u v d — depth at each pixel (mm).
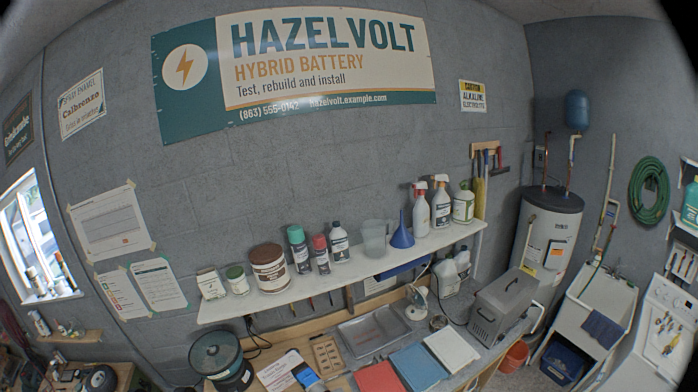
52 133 428
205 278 753
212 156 755
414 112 970
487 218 1391
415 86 926
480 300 836
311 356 982
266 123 787
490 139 1193
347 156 930
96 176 589
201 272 783
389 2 762
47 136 415
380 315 1155
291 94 778
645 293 433
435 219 1064
